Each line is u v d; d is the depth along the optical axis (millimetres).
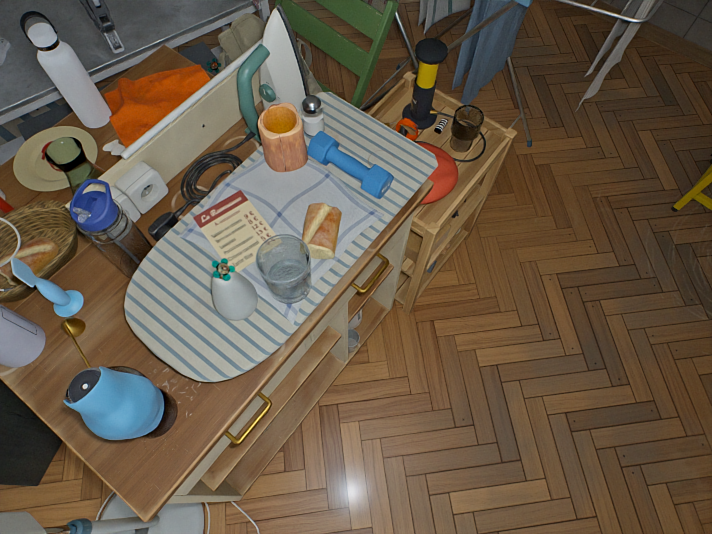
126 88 1219
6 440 1342
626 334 1768
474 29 1295
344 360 1559
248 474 1443
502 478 1556
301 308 792
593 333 1768
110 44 921
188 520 1467
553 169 2076
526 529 1496
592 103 2238
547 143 2135
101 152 1162
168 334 770
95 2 855
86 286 897
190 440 786
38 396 812
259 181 895
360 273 938
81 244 1057
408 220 1112
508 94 2253
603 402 1663
